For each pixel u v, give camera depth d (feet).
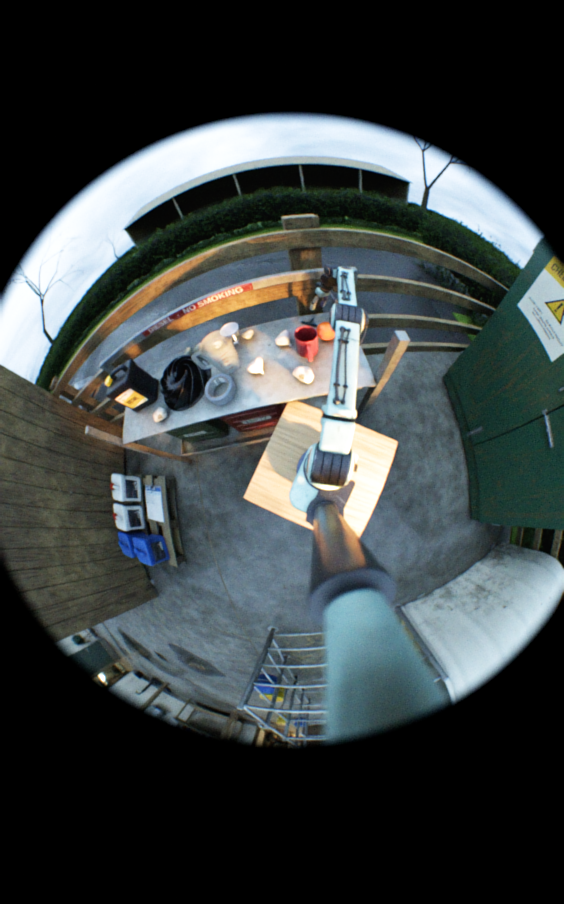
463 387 3.529
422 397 4.557
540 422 0.971
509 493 1.852
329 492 1.481
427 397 4.539
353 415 1.072
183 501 4.596
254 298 2.295
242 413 3.420
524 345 0.996
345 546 0.403
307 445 2.227
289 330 2.521
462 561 3.051
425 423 4.383
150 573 4.026
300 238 1.380
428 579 3.187
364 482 2.053
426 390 4.589
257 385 2.352
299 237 1.364
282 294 2.313
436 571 3.211
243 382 2.387
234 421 3.710
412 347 3.870
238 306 2.376
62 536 1.245
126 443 2.455
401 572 3.465
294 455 2.216
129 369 1.861
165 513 4.084
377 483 2.030
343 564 0.300
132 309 1.607
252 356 2.473
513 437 1.850
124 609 1.821
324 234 1.317
